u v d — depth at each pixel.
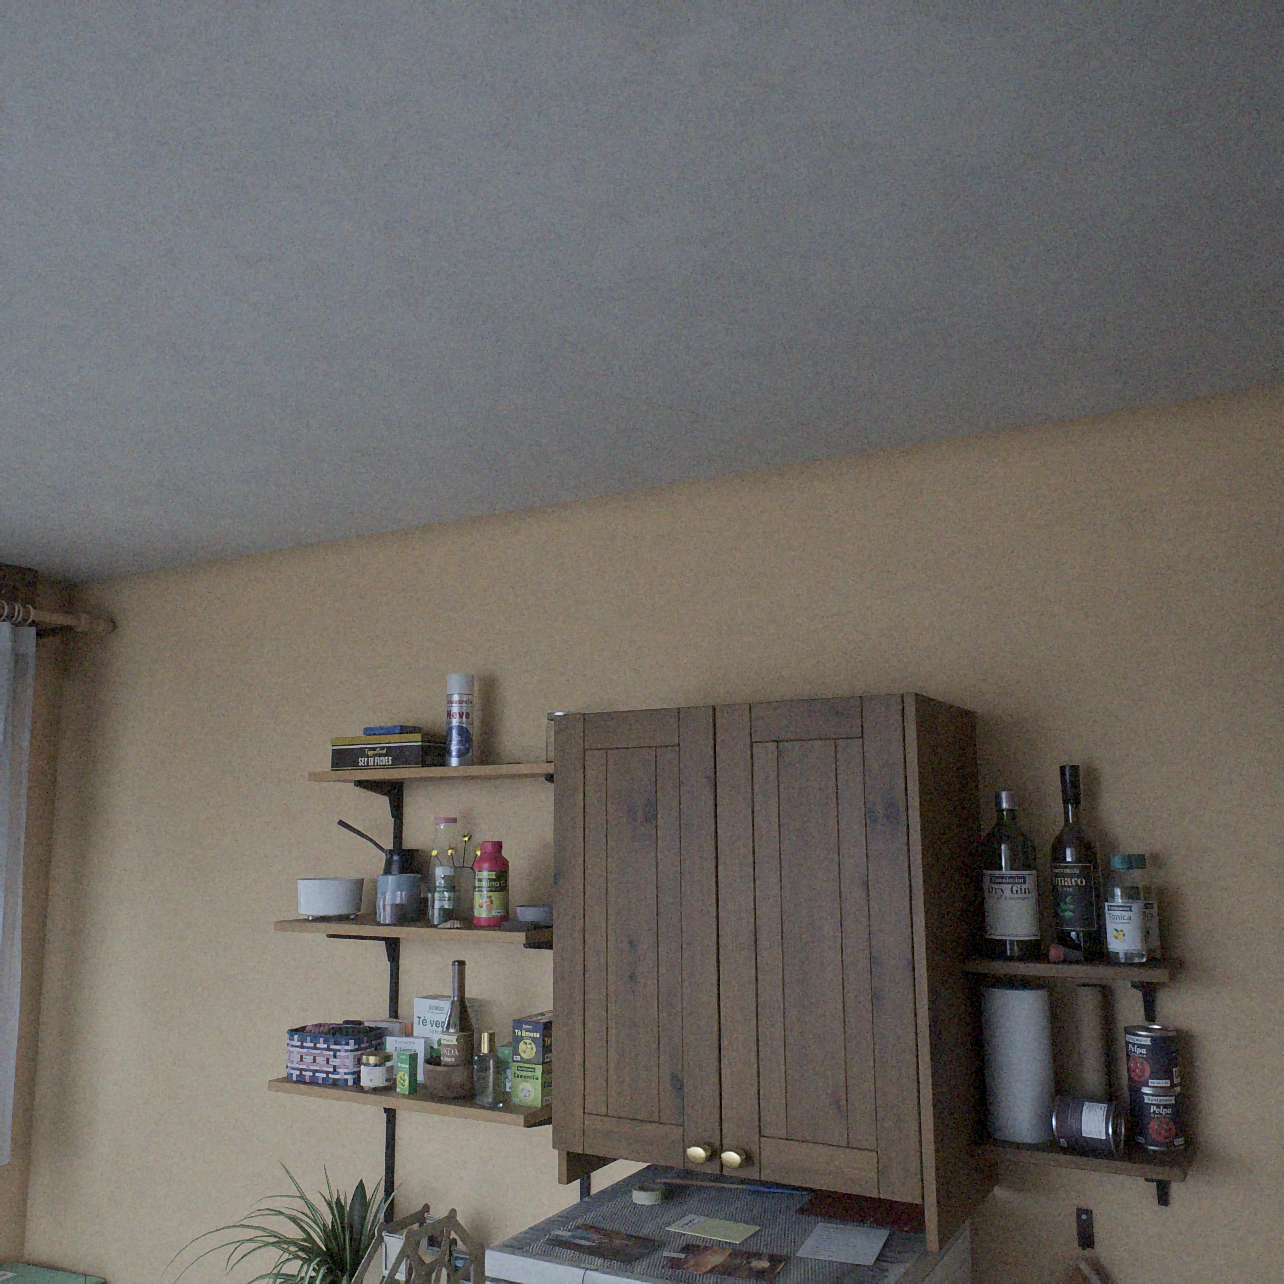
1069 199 1.311
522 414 1.981
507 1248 1.662
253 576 2.956
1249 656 1.836
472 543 2.625
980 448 2.089
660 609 2.366
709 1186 1.911
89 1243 2.929
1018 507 2.042
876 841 1.721
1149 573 1.924
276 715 2.853
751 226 1.365
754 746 1.838
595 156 1.220
